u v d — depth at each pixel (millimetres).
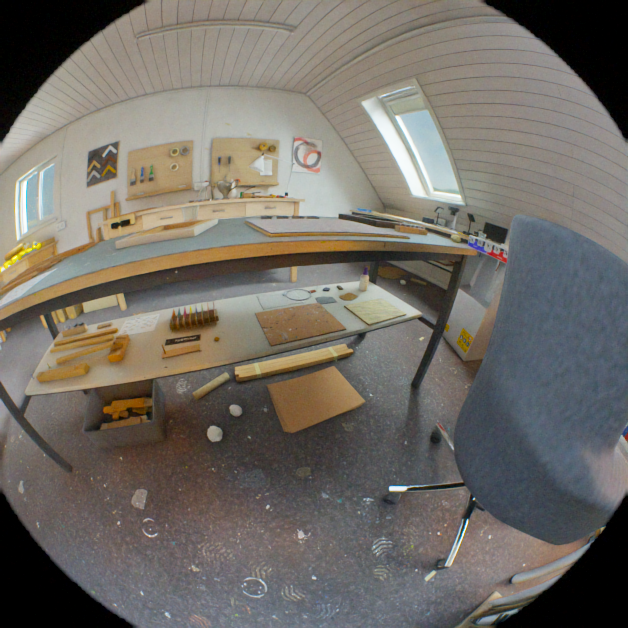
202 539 409
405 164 2200
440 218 2440
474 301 1252
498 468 223
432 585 245
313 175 2593
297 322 867
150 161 1598
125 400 774
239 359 674
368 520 539
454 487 508
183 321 761
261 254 393
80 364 466
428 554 373
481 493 244
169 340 699
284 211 1981
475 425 327
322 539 479
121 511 369
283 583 316
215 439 764
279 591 284
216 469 676
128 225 1331
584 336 126
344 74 1300
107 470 492
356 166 2754
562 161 520
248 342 741
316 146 2368
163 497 505
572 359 141
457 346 1427
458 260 759
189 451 718
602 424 70
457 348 1425
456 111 988
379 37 629
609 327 86
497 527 368
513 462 193
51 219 1162
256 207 1847
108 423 633
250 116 1846
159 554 289
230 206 1737
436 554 364
